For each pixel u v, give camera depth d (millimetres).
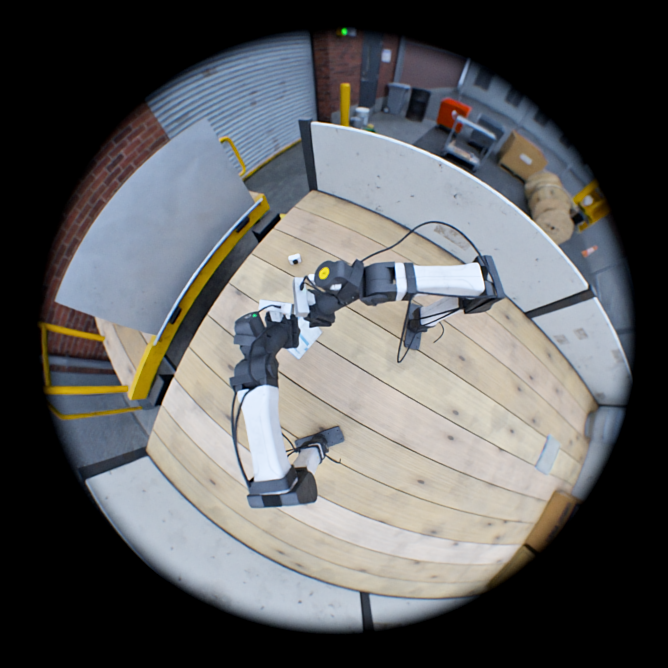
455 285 283
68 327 640
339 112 2121
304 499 211
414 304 722
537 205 1707
